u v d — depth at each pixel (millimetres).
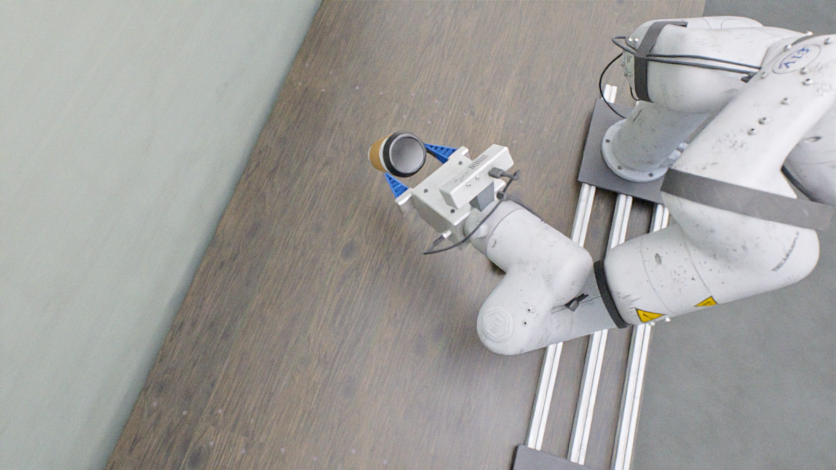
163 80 789
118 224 793
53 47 590
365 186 981
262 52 1057
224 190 1084
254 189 976
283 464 821
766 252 440
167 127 834
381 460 824
